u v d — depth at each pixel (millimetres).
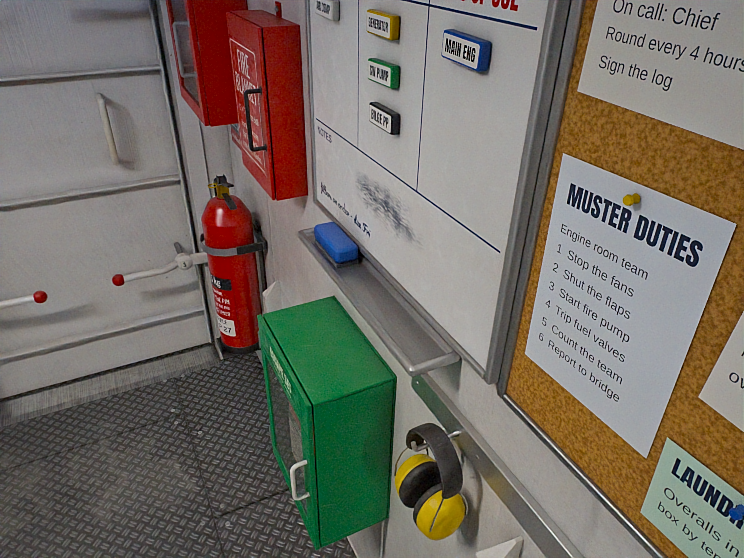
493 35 567
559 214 539
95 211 1946
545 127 545
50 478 1846
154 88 1836
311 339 1127
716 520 456
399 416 1075
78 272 2025
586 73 473
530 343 627
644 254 461
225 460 1918
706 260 413
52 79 1697
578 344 557
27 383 2149
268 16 1167
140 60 1778
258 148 1172
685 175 414
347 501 1167
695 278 424
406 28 712
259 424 2058
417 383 928
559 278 560
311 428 1003
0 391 2116
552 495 681
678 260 434
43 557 1617
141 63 1783
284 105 1139
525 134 558
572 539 665
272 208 1588
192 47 1362
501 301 652
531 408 656
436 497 838
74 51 1687
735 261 394
